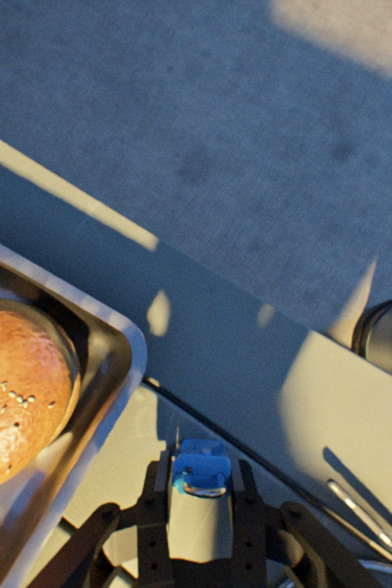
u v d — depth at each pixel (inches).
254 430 9.18
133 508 7.07
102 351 9.63
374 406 9.13
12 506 9.14
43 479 9.17
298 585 6.39
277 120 37.26
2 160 10.87
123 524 6.72
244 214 35.79
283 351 9.47
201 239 35.60
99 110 38.61
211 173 36.74
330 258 34.53
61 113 38.77
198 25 39.52
